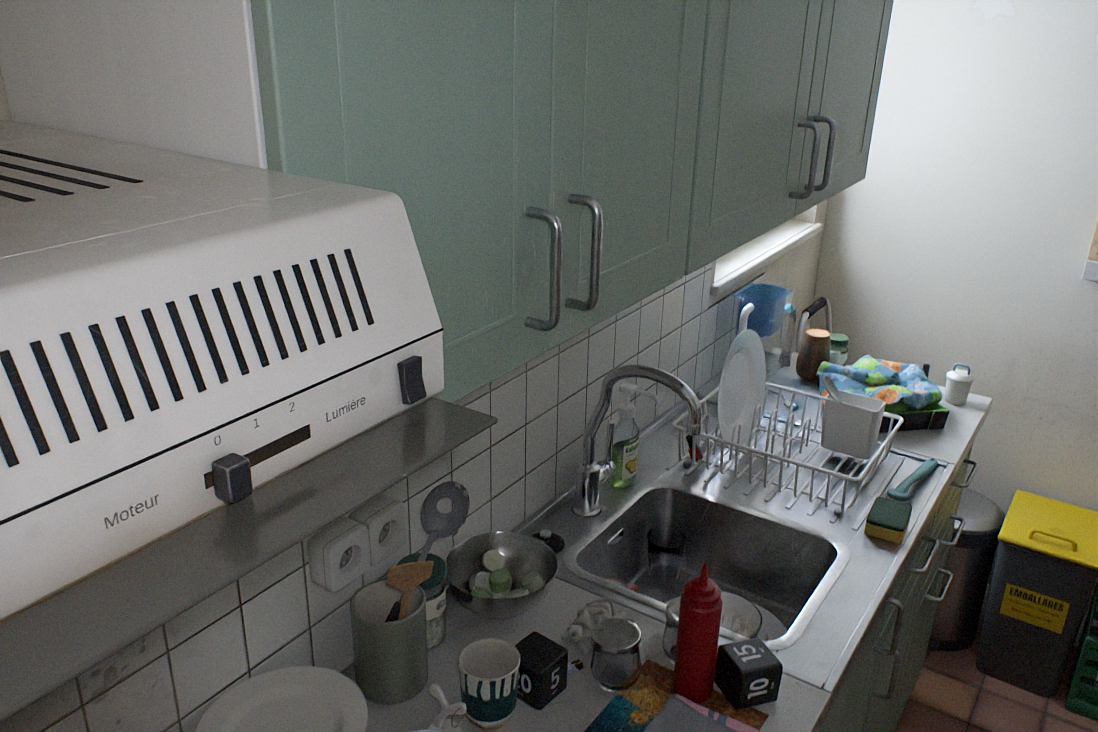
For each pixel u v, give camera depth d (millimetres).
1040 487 2687
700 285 2081
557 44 841
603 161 959
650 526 1819
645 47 976
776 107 1332
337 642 1293
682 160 1115
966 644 2734
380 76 667
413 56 690
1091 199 2388
